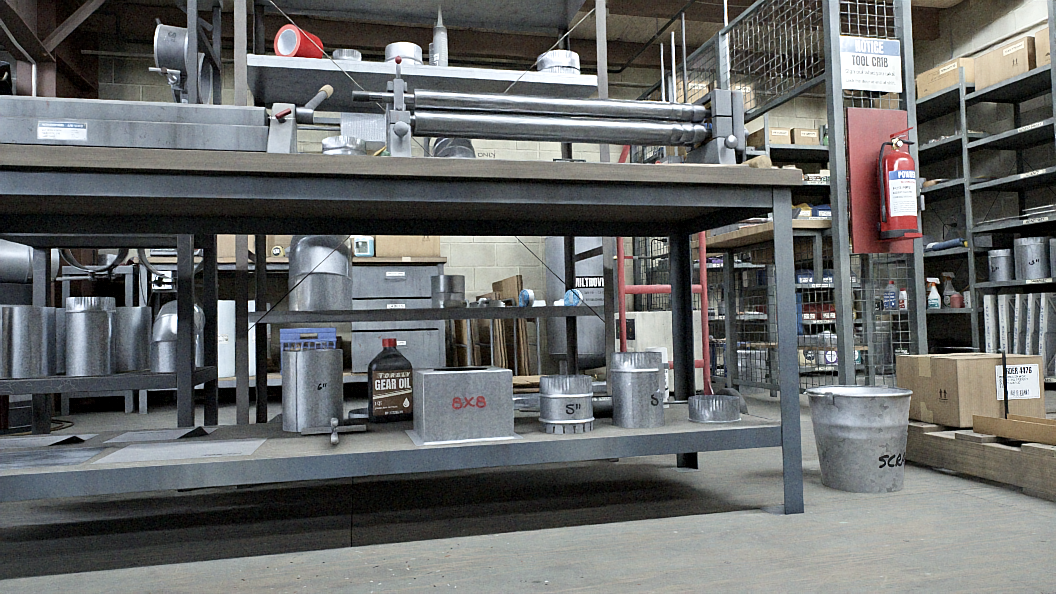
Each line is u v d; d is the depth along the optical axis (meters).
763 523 1.596
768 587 1.216
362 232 2.027
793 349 1.687
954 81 4.817
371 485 2.073
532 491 1.952
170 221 1.911
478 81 2.388
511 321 4.609
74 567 1.407
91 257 4.696
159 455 1.467
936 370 2.154
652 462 2.312
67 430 3.416
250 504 1.881
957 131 4.803
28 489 1.308
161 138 1.489
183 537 1.594
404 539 1.540
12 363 2.011
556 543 1.487
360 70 2.211
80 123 1.454
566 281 2.795
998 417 2.098
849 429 1.852
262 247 2.538
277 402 4.494
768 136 5.400
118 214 1.873
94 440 1.699
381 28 5.222
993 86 4.441
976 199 5.120
